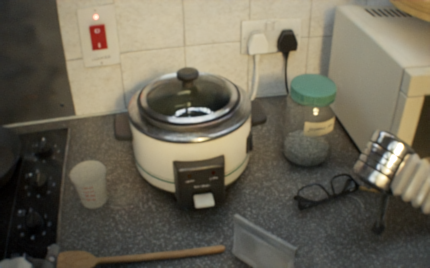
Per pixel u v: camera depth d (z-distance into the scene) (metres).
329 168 0.898
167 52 1.007
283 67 1.090
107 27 0.931
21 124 1.026
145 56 1.002
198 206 0.742
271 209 0.807
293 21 1.012
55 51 0.944
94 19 0.914
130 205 0.814
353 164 0.907
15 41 0.906
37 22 0.894
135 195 0.836
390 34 0.817
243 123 0.765
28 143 0.957
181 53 1.016
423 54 0.749
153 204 0.817
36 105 1.010
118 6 0.919
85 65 0.971
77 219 0.780
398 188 0.516
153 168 0.777
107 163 0.912
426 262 0.686
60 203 0.803
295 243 0.739
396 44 0.779
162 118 0.737
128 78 1.025
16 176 0.863
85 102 1.037
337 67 0.984
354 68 0.899
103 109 1.058
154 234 0.757
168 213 0.799
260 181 0.869
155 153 0.752
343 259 0.706
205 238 0.751
